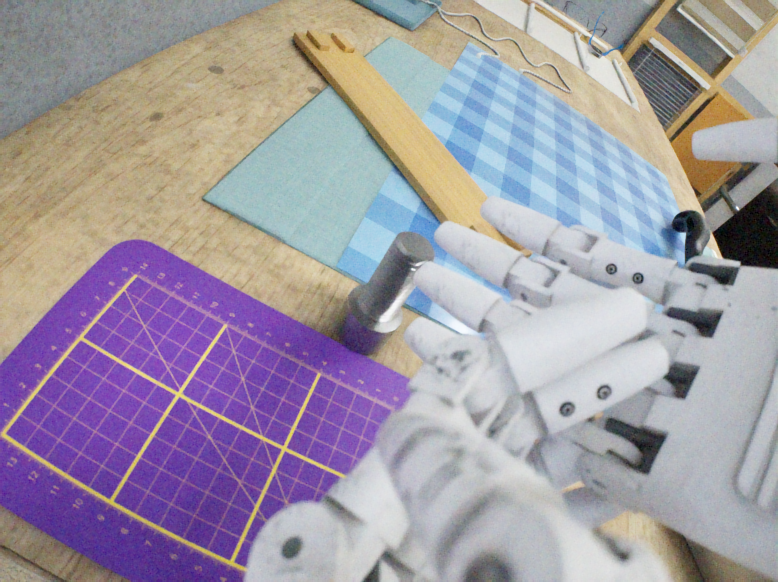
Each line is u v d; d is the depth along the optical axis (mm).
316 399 193
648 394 98
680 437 82
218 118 278
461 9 721
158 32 296
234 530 148
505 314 131
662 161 704
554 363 79
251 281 217
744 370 83
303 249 242
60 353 155
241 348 192
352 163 307
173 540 137
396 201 301
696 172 2211
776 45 1685
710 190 2275
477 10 770
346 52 391
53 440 136
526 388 81
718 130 116
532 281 136
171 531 138
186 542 138
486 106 473
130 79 266
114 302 177
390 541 65
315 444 181
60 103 240
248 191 248
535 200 389
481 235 151
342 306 215
